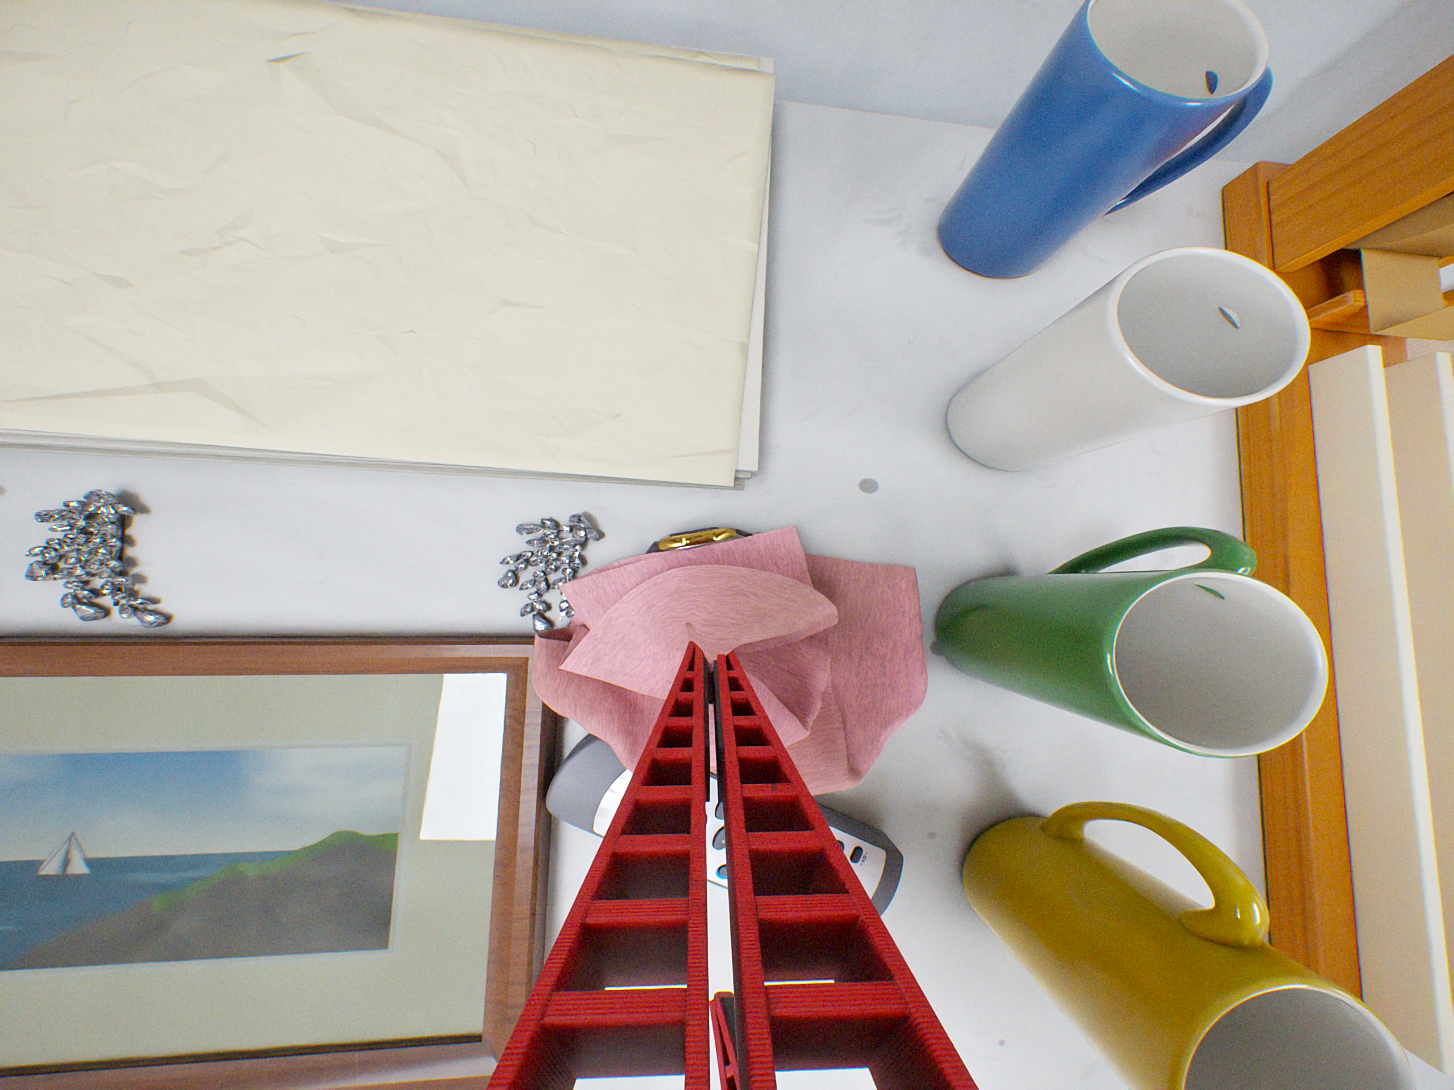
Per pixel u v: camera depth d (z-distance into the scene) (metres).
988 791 0.219
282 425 0.184
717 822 0.187
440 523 0.212
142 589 0.198
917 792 0.216
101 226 0.187
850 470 0.233
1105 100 0.164
